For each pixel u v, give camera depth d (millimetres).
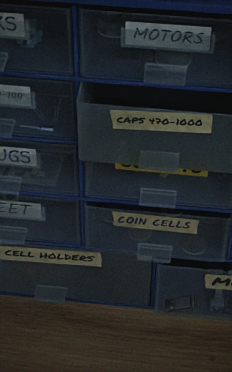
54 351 686
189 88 536
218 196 625
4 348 687
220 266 732
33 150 592
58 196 625
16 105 609
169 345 690
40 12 592
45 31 576
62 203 697
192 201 621
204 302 717
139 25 505
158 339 694
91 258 675
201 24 583
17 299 722
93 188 630
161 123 534
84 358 681
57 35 573
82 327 702
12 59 554
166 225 627
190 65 550
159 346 689
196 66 550
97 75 542
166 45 513
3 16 511
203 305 715
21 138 586
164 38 509
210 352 686
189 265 746
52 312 713
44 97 616
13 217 686
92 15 585
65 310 714
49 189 629
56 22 584
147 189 630
